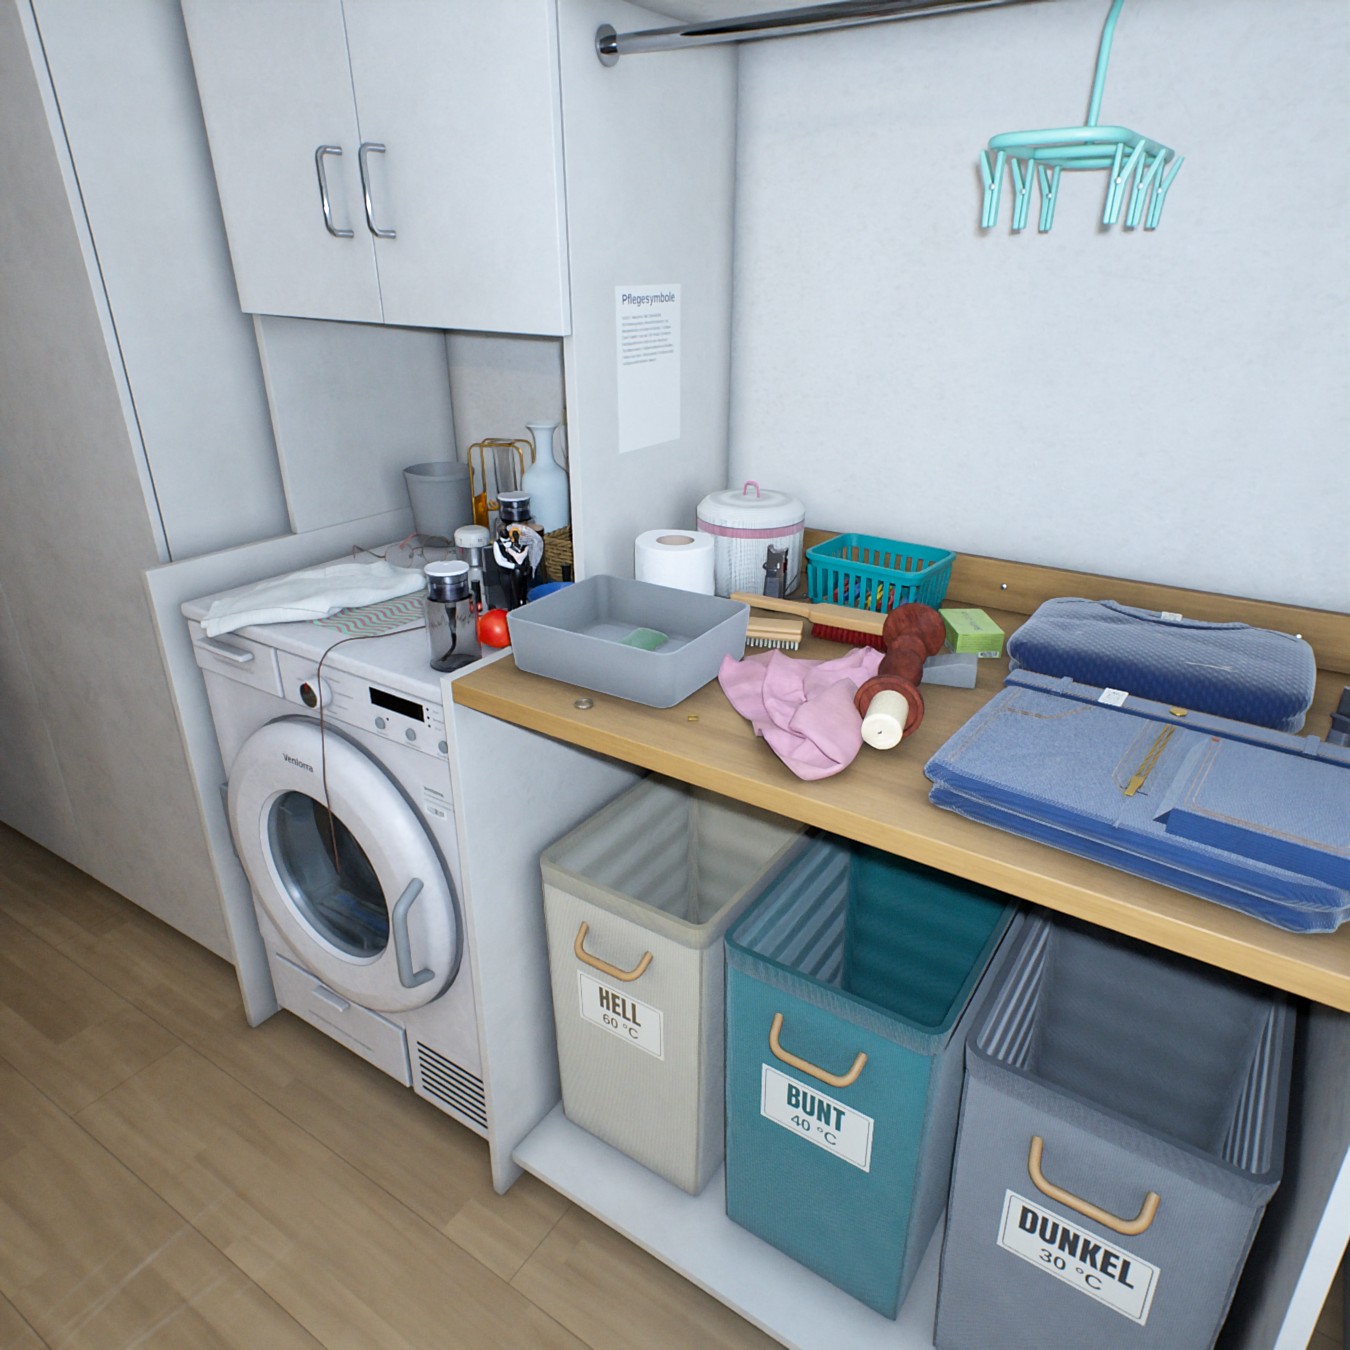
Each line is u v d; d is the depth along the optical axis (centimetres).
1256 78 102.3
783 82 128.9
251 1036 177.2
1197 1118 131.2
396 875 130.7
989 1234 108.5
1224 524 117.4
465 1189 148.5
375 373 167.7
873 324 132.9
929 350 129.9
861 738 95.3
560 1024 142.6
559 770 134.0
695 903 172.4
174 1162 153.5
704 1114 133.0
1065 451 124.6
